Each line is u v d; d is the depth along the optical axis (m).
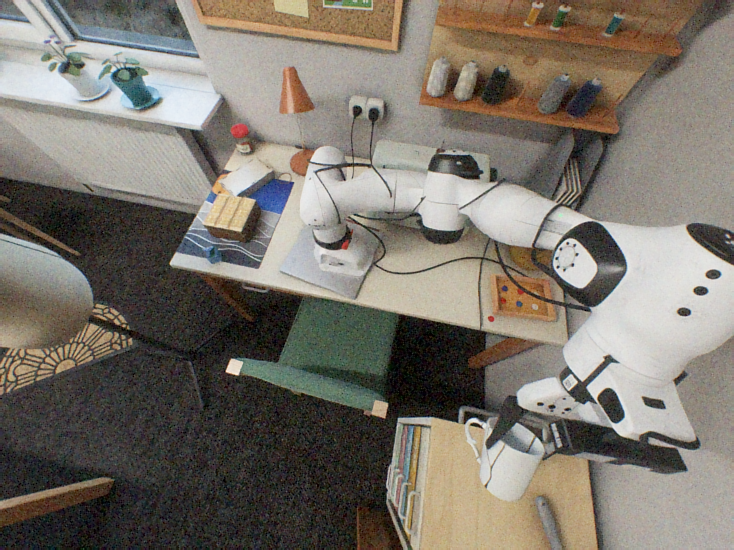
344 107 1.131
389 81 1.011
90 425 1.490
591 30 0.754
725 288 0.229
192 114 1.131
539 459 0.448
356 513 1.356
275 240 1.122
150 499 1.362
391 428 1.515
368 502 1.376
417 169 0.941
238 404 1.549
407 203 0.741
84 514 1.333
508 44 0.838
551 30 0.750
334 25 0.888
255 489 1.388
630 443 0.275
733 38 0.655
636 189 0.842
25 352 1.632
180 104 1.156
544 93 0.885
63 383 1.575
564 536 0.704
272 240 1.122
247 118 1.270
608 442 0.297
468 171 0.614
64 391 1.558
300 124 1.182
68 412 1.514
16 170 2.066
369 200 0.743
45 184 2.158
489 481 0.479
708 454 0.551
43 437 1.463
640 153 0.853
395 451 1.403
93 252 1.933
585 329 0.329
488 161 0.939
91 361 1.620
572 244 0.346
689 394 0.602
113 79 1.075
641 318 0.271
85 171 1.719
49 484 1.379
